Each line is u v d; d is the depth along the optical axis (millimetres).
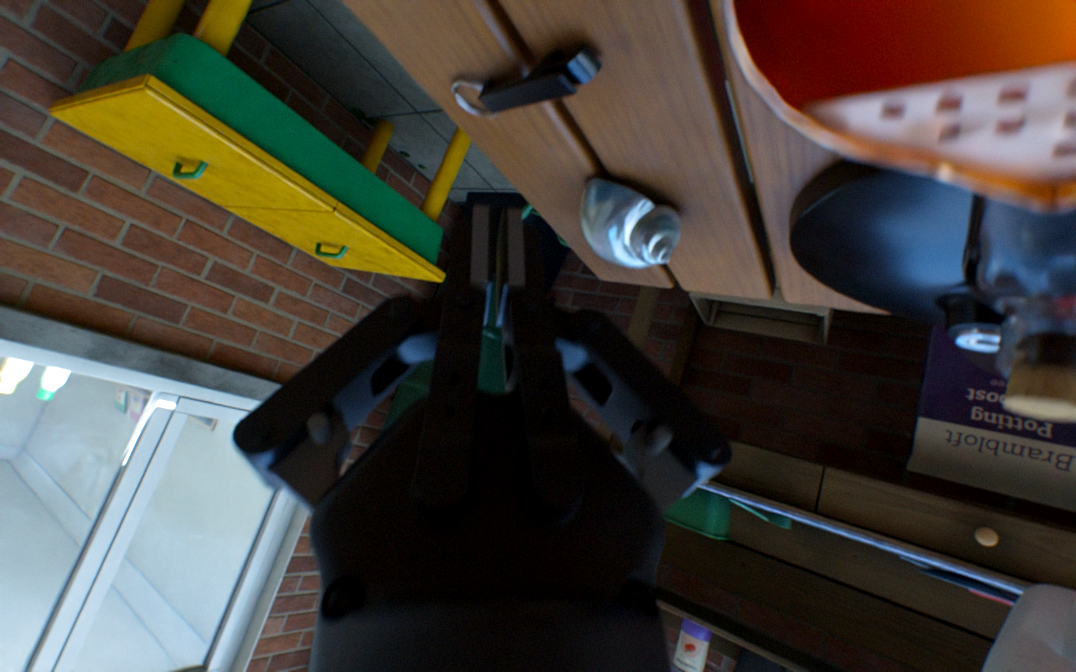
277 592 1925
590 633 88
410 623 86
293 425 124
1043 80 56
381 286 2084
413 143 1920
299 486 124
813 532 1514
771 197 252
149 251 1421
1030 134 63
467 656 82
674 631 1636
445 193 1551
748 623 1549
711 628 1420
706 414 1808
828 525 1092
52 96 1213
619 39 189
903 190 192
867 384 1599
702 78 195
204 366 1532
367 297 2036
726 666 1541
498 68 226
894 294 240
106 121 1102
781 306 1401
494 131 276
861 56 80
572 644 85
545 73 205
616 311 2120
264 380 1690
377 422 2182
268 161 1065
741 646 1513
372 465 122
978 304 210
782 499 1171
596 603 94
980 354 1220
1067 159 64
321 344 1903
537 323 152
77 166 1272
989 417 1174
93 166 1295
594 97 224
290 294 1776
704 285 385
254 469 127
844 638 1401
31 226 1220
